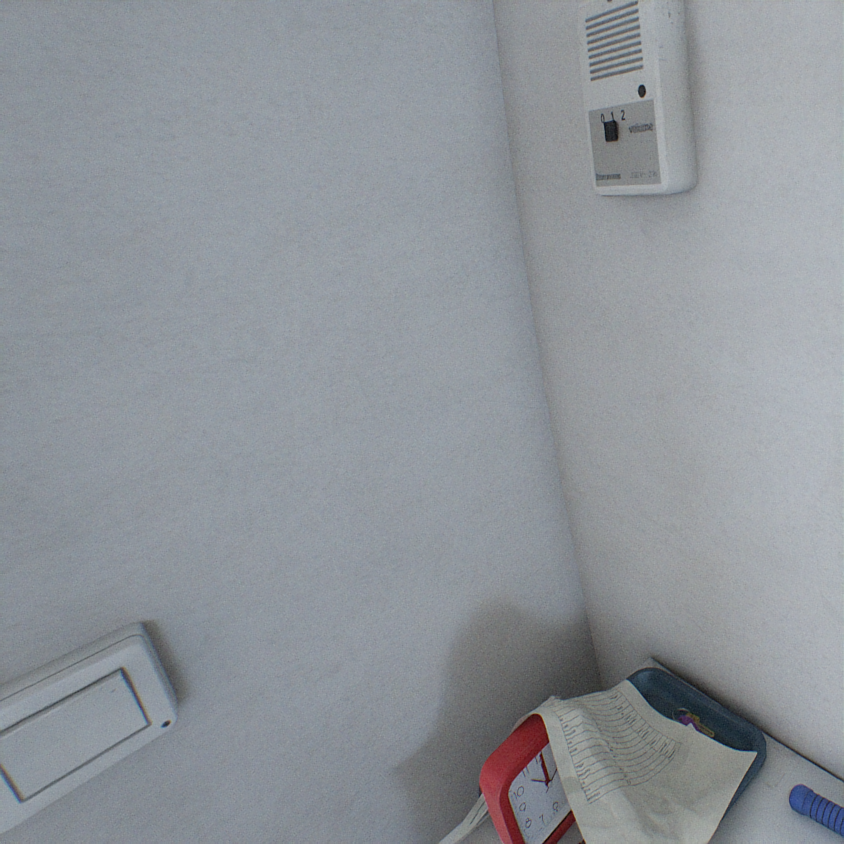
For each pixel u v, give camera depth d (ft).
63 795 1.390
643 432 2.180
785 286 1.601
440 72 2.034
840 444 1.615
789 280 1.587
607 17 1.607
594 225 2.063
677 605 2.341
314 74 1.708
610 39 1.621
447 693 2.327
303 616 1.858
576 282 2.217
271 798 1.824
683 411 2.003
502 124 2.262
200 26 1.475
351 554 1.976
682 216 1.779
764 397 1.751
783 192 1.527
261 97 1.605
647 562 2.398
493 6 2.148
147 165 1.429
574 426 2.491
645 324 2.016
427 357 2.143
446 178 2.114
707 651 2.293
